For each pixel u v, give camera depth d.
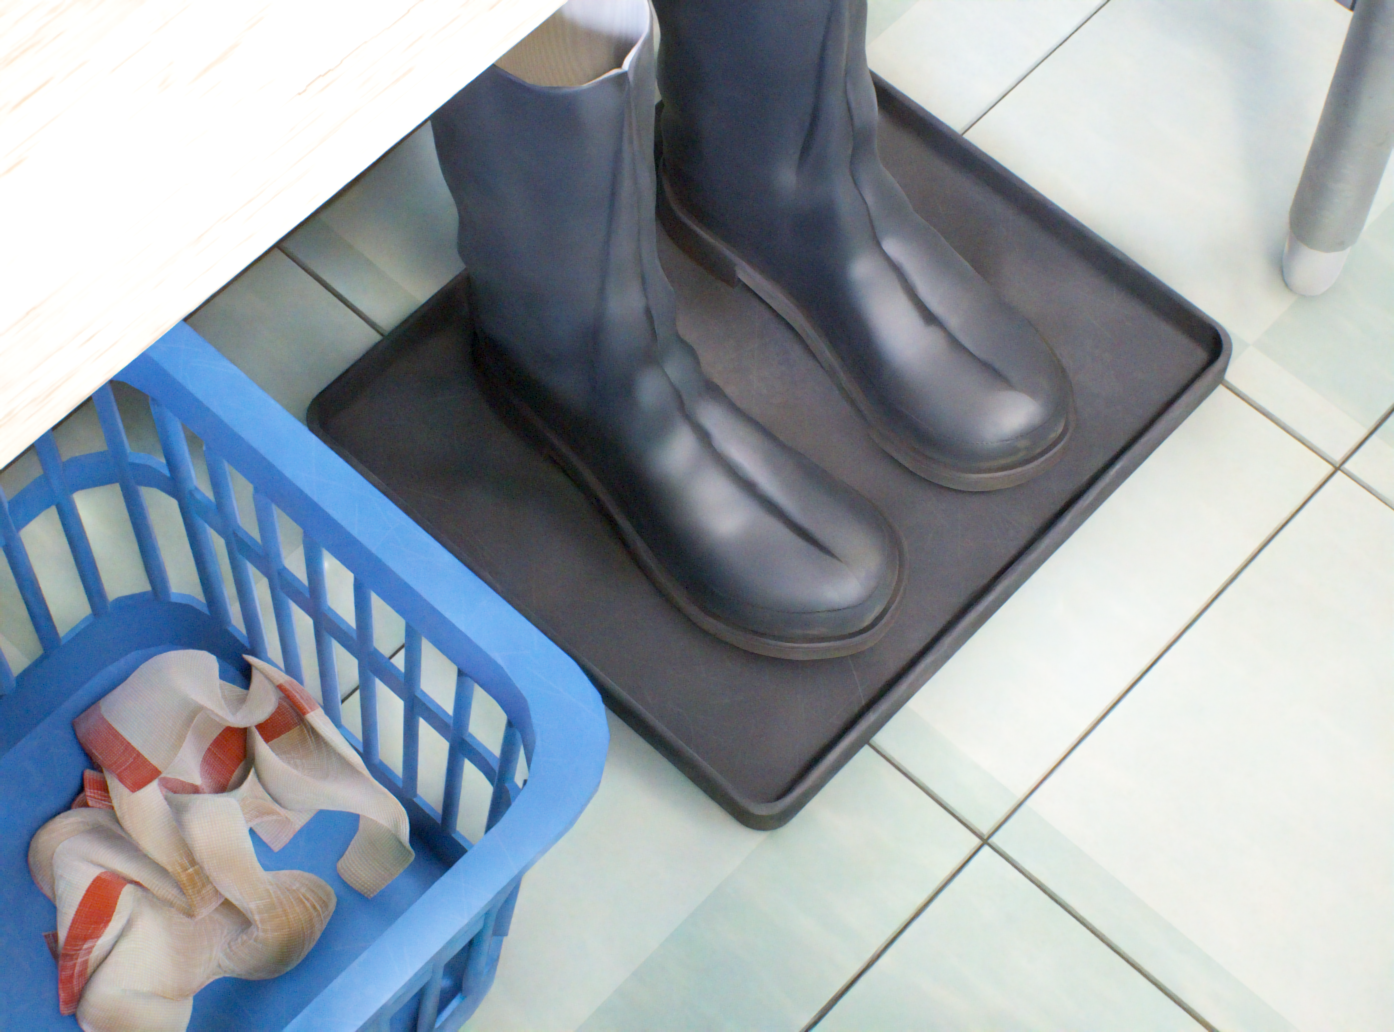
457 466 1.486
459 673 1.193
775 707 1.414
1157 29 1.634
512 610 1.151
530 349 1.396
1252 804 1.392
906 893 1.371
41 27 0.507
